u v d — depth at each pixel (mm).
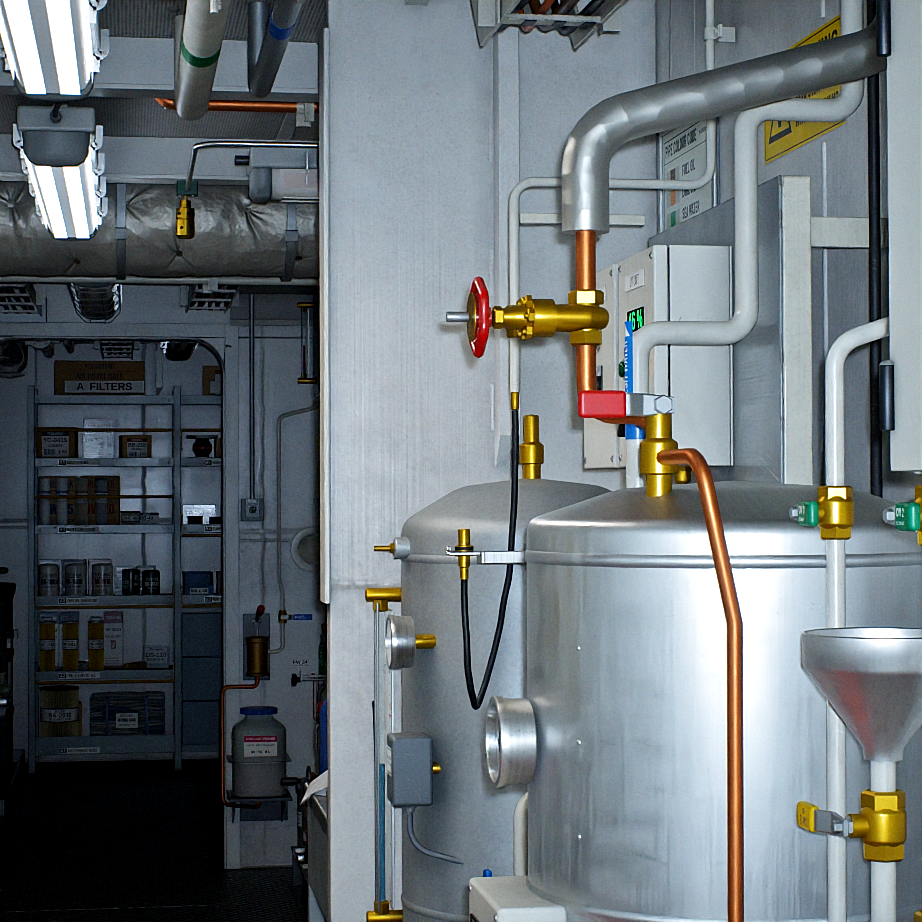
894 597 1925
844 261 2531
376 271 3344
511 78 3334
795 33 2713
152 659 10693
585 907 1950
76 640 10460
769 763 1879
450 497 3084
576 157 2125
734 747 1851
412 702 3056
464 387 3364
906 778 1933
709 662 1887
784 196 2343
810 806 1746
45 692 10429
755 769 1880
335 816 3319
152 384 10901
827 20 2588
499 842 2944
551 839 2000
